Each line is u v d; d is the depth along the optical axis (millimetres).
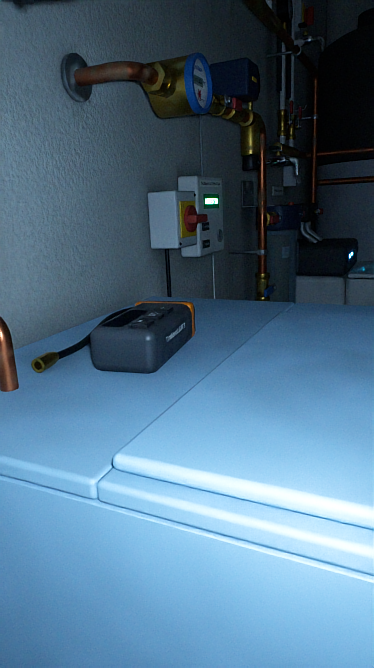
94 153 701
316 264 1493
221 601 253
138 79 630
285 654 243
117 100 744
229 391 358
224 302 740
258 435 289
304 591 228
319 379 373
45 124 606
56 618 320
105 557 284
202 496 253
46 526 300
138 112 800
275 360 422
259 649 250
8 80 547
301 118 1557
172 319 475
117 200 763
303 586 228
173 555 259
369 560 210
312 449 270
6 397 402
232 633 255
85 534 286
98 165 711
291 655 242
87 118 680
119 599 288
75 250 677
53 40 608
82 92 654
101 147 715
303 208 1544
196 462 262
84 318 706
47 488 294
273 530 228
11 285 573
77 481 278
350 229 1803
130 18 760
